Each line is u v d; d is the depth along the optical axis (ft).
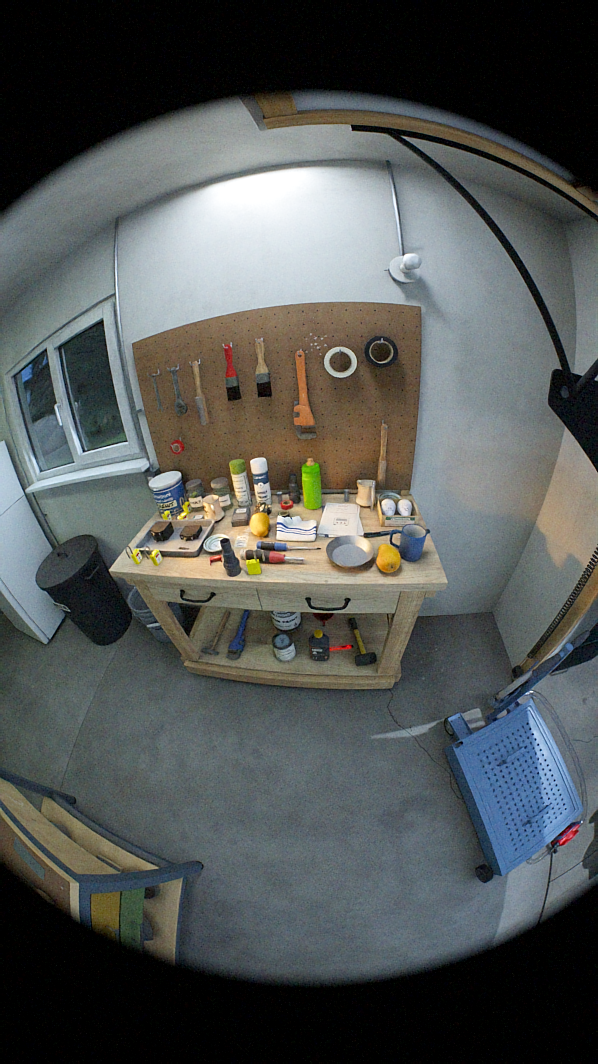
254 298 2.491
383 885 1.548
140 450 3.878
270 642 4.728
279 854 2.149
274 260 2.158
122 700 4.148
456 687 4.228
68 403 3.378
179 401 3.129
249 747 3.676
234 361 2.944
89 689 4.199
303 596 2.953
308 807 2.833
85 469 4.154
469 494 3.844
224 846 2.187
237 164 0.934
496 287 1.952
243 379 3.088
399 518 3.228
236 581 2.753
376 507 3.690
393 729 3.800
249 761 3.472
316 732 3.888
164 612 3.587
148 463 3.842
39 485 4.058
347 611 3.050
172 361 2.924
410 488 3.910
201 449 3.713
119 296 2.273
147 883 0.782
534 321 2.080
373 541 3.112
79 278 1.875
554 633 3.115
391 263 1.972
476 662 4.558
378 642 4.590
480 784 2.343
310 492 3.551
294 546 3.053
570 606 2.630
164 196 1.226
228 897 1.346
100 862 0.761
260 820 2.636
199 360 2.920
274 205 1.599
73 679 4.308
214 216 1.655
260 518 3.264
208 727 3.931
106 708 3.933
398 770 3.203
